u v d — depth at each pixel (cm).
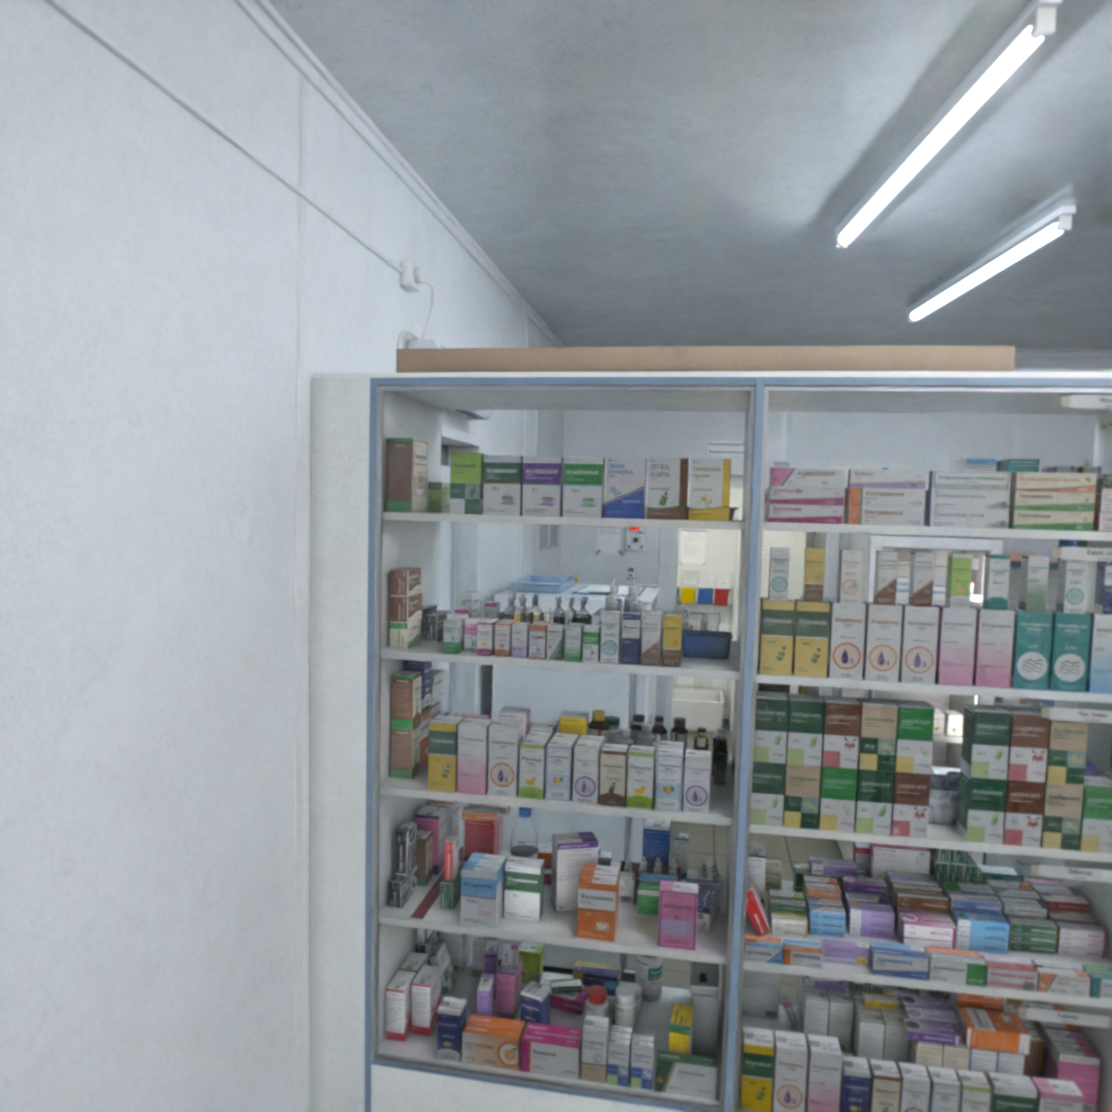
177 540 134.5
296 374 171.1
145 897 129.4
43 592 107.1
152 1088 132.2
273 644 166.2
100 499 116.8
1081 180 219.9
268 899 167.5
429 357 176.0
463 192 242.6
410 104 189.3
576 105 187.9
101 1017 120.1
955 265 299.0
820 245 281.8
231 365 147.7
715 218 258.8
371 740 180.1
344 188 189.6
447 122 198.0
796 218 256.6
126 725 123.8
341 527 178.3
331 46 165.4
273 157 158.6
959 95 173.6
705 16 152.2
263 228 156.3
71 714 112.7
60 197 107.1
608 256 301.2
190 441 136.8
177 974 138.1
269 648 164.7
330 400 177.0
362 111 192.2
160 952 133.4
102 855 119.5
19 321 101.6
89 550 115.0
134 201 121.0
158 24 124.1
